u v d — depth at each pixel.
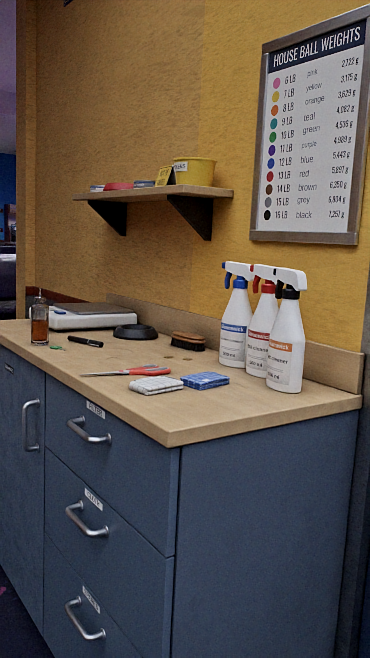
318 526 1.188
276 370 1.185
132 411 1.012
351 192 1.179
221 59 1.534
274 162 1.373
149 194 1.563
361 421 1.203
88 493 1.230
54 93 2.525
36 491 1.522
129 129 1.976
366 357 1.184
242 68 1.465
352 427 1.199
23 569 1.657
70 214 2.446
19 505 1.657
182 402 1.073
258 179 1.414
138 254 1.969
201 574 1.015
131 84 1.948
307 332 1.323
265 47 1.369
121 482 1.095
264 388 1.205
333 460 1.180
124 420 1.039
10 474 1.717
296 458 1.112
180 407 1.041
